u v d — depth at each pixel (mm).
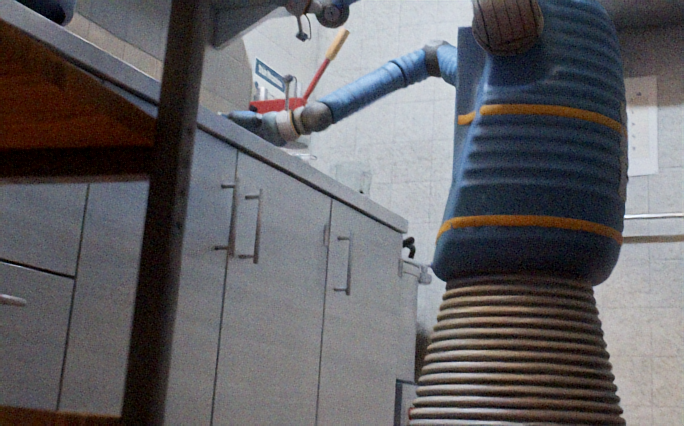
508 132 2047
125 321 1806
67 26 2662
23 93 680
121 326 1795
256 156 2251
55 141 788
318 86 3921
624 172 2156
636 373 3202
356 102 2833
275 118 2800
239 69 3428
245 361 2157
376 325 2772
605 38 2181
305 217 2444
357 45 3911
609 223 2087
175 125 786
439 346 2062
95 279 1741
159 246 759
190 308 1988
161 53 3031
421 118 3725
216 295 2074
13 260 1572
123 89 1846
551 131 2047
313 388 2422
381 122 3779
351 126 3819
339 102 2804
